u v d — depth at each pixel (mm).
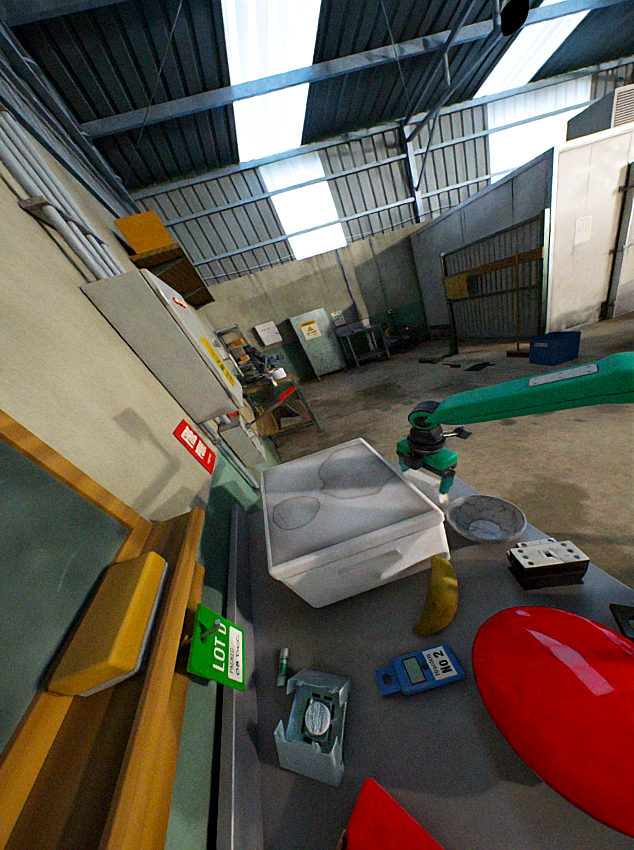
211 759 325
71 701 214
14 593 225
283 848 288
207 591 498
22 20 2062
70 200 891
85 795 164
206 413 952
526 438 1963
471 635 407
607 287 3613
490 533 546
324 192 4530
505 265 3068
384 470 575
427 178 4746
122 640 217
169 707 289
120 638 217
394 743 332
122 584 271
